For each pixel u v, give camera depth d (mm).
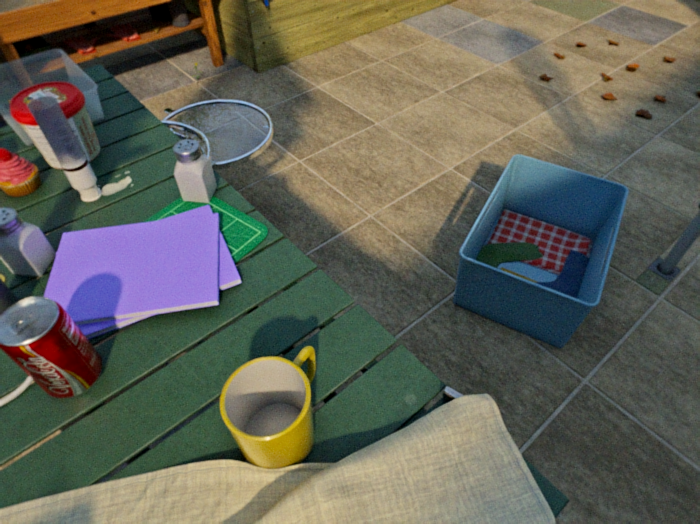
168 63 2745
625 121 2358
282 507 441
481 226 1578
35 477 502
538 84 2595
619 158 2144
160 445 524
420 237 1802
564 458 1253
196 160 737
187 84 2585
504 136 2266
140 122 954
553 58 2804
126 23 2592
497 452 516
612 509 1171
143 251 689
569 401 1364
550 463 1245
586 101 2476
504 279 1381
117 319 623
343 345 608
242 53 2689
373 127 2304
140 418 545
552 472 1229
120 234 712
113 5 2183
